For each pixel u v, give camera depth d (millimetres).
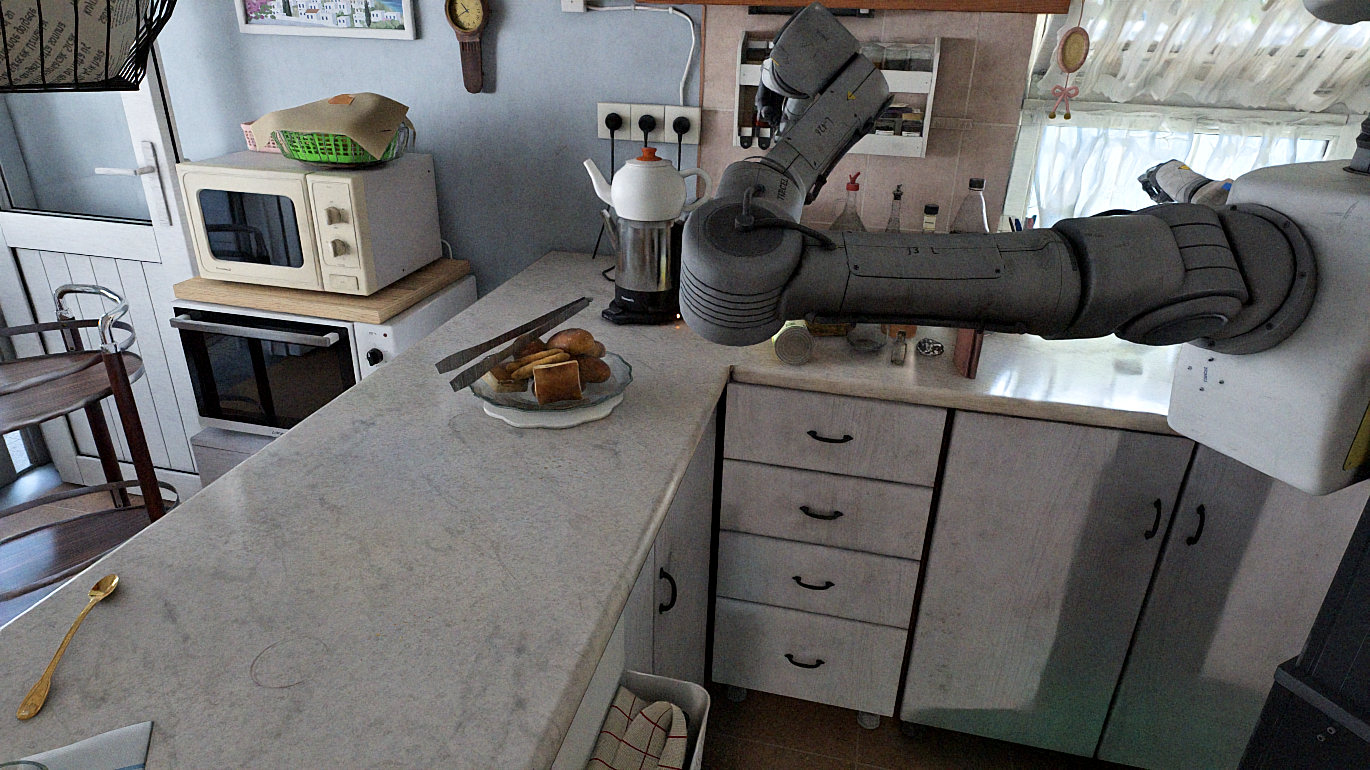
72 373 1822
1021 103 1876
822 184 800
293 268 1880
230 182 1825
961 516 1529
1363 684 758
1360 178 734
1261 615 1467
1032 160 1901
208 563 932
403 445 1191
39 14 418
